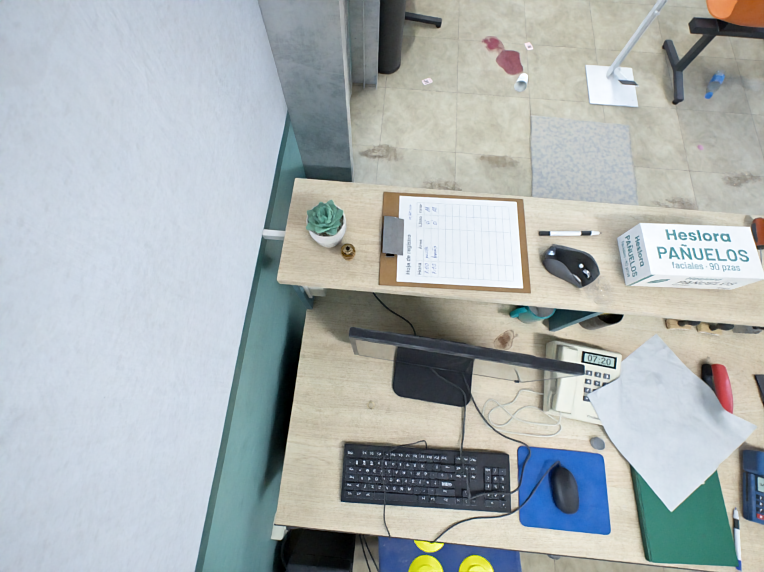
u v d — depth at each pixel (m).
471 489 0.929
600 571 1.518
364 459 0.942
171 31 0.445
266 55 0.770
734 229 0.733
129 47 0.378
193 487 0.611
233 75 0.625
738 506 0.931
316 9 0.703
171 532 0.551
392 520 0.921
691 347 1.056
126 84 0.379
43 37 0.286
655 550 0.885
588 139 2.182
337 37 0.754
